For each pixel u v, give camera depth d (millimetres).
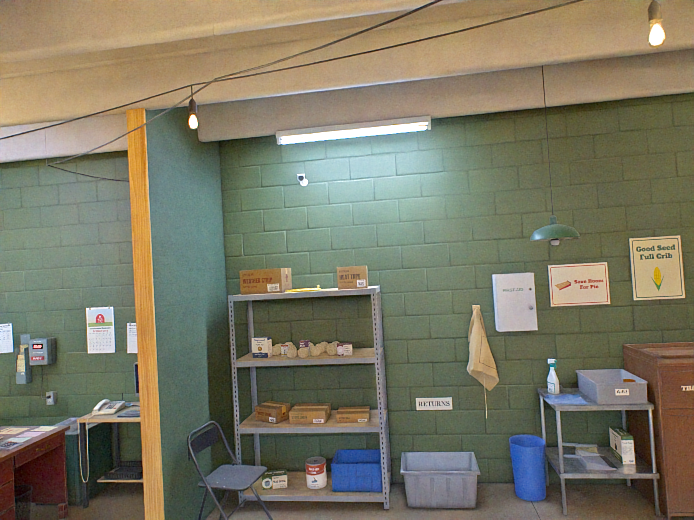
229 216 4317
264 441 4229
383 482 3623
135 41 2258
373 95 3701
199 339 3717
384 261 4108
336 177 4183
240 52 2986
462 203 4023
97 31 2245
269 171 4271
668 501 3255
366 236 4135
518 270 3947
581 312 3870
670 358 3377
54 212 4570
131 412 3973
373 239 4125
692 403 3247
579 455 3558
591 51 2712
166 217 3333
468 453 3895
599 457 3615
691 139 3778
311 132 3766
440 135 4061
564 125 3917
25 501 3619
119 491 4209
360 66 2894
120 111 3166
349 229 4157
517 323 3795
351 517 3534
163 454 3106
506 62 2783
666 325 3778
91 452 4152
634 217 3827
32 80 3196
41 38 2286
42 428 3805
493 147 3996
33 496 3842
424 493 3604
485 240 3994
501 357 3954
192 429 3514
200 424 3645
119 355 4444
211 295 3985
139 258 3109
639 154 3833
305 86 2956
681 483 3245
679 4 2632
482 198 4001
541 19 2735
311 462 3875
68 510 3909
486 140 4005
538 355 3912
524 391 3921
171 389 3255
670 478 3256
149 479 3069
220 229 4258
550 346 3900
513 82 3553
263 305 4255
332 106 3751
